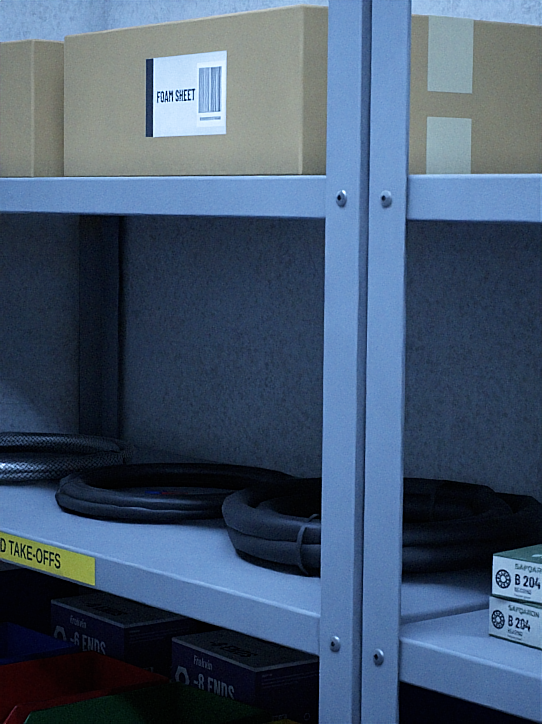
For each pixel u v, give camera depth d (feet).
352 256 4.252
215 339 7.110
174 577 4.882
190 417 7.259
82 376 7.584
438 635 4.229
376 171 4.176
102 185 5.058
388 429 4.184
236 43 4.787
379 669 4.245
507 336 5.914
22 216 7.413
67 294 7.575
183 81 4.992
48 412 7.559
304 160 4.597
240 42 4.773
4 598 7.491
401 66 4.097
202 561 5.071
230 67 4.814
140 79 5.168
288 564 4.908
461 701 6.153
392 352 4.162
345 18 4.234
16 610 7.532
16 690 6.565
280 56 4.636
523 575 4.128
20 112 5.686
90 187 5.105
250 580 4.823
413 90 4.788
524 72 5.014
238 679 6.220
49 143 5.687
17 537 5.488
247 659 6.251
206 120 4.911
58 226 7.524
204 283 7.149
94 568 5.173
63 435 7.070
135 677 6.534
